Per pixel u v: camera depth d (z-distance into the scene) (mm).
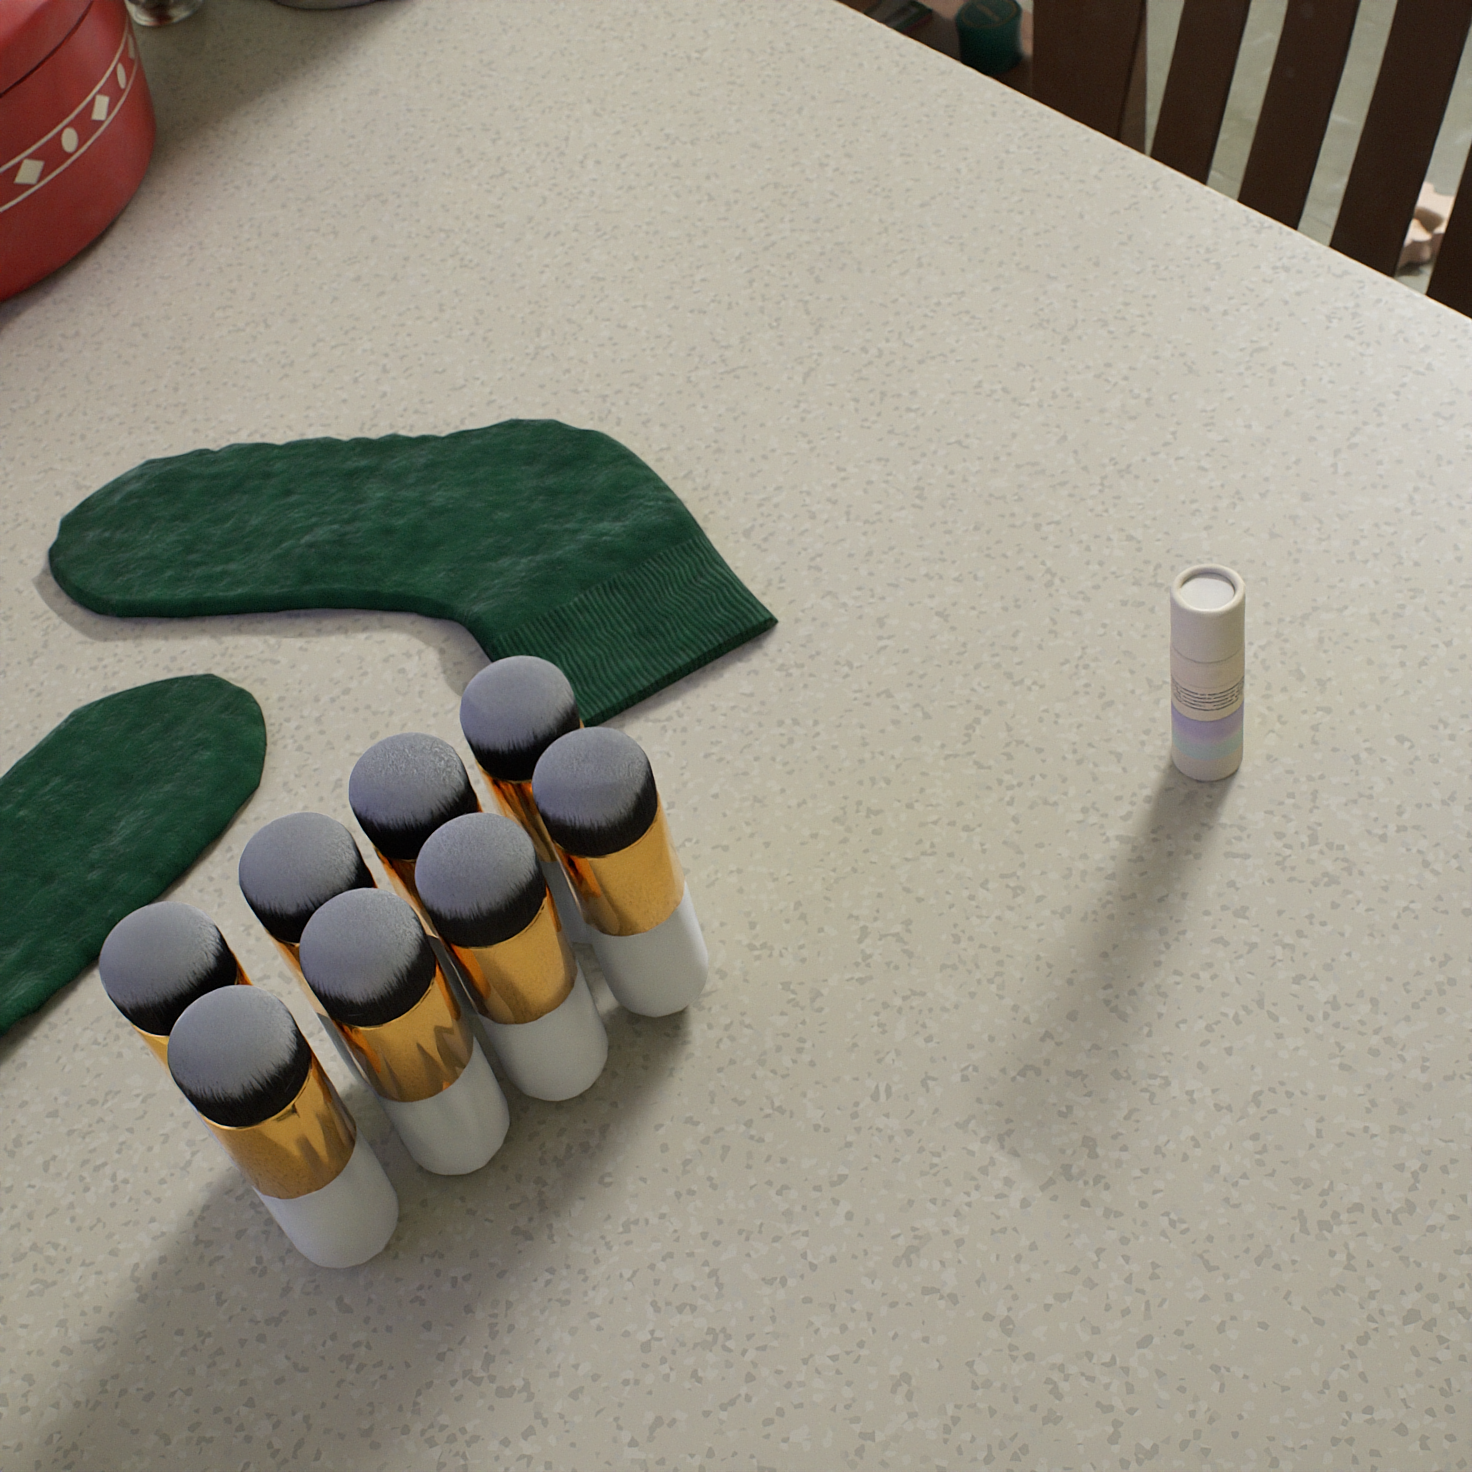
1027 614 632
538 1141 542
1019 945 555
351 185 852
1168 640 615
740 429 711
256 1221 541
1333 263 713
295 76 917
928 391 707
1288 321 697
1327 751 579
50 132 804
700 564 663
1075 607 630
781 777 607
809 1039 548
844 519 673
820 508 679
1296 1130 506
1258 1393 467
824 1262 506
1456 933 534
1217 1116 512
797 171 803
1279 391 676
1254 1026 527
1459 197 1092
